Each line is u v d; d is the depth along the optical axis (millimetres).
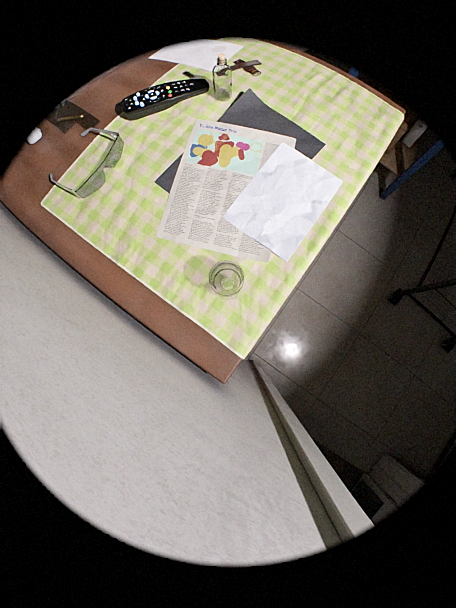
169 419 207
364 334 1298
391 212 1379
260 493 184
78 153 444
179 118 451
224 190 431
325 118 452
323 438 1236
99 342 253
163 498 119
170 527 102
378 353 1287
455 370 1273
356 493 1143
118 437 142
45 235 424
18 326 166
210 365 399
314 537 157
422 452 1219
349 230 1363
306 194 431
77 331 238
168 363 350
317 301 1317
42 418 112
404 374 1273
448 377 1269
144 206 429
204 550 98
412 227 1370
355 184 432
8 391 107
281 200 429
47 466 88
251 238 422
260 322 403
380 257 1347
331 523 193
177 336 404
